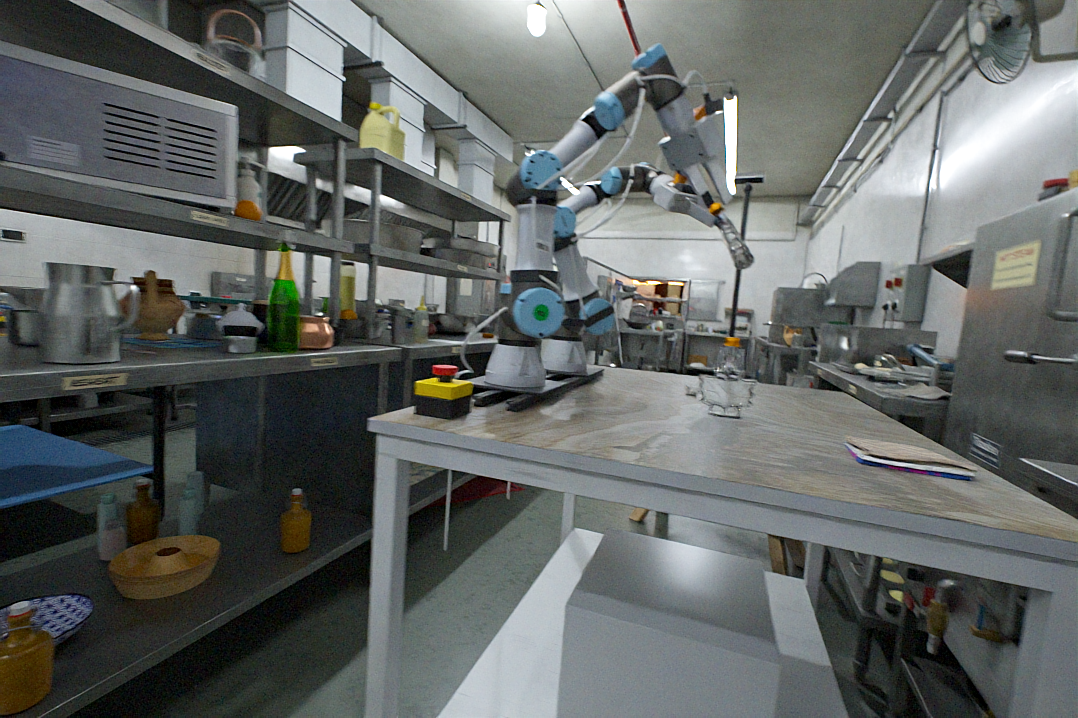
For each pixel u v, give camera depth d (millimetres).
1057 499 687
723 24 4012
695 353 9719
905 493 577
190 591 1312
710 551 1220
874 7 3679
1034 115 2141
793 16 3848
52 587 1289
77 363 946
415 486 2172
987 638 851
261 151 1796
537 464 667
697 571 1117
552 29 4257
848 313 4956
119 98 1113
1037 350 923
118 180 1129
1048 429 868
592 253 10355
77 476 1997
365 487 1937
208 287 4664
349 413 1944
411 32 4470
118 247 3964
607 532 1284
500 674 1080
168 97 1168
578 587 1015
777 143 6490
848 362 2501
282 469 2094
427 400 786
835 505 538
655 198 1168
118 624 1168
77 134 1079
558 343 1332
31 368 875
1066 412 827
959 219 2764
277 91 1403
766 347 5345
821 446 783
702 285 9561
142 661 1068
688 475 589
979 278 1173
